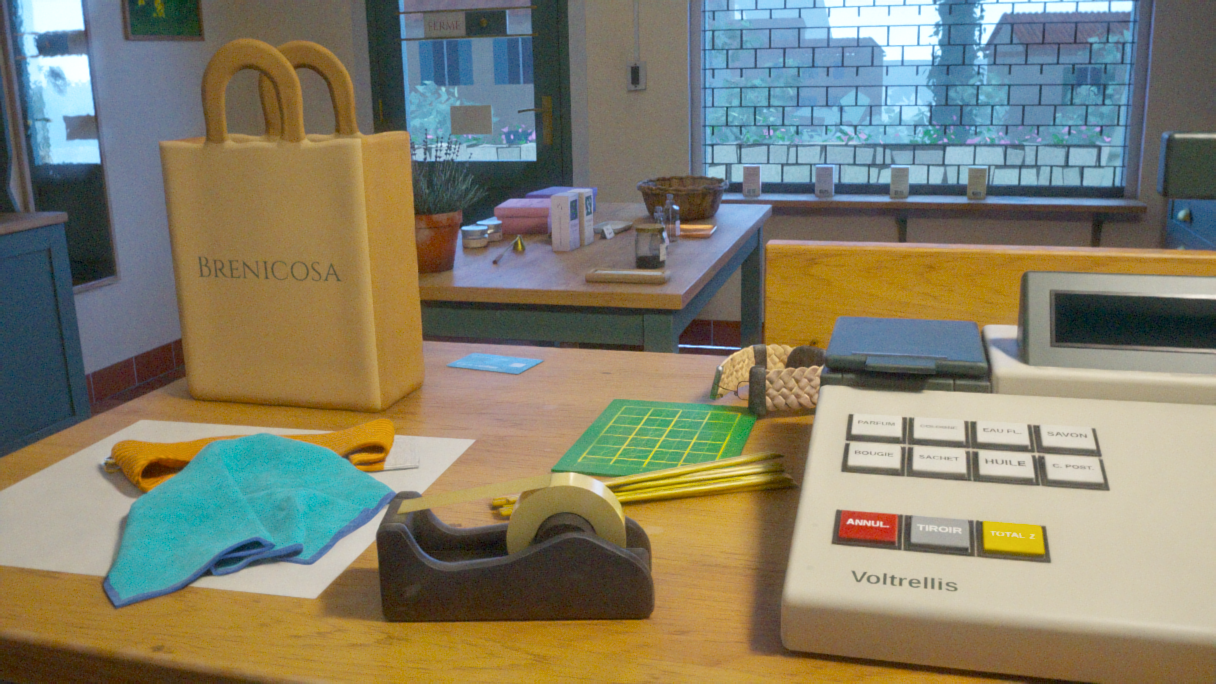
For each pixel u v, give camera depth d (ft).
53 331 11.044
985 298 3.239
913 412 2.221
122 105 13.852
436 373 3.528
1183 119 13.275
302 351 3.142
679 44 14.748
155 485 2.561
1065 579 1.731
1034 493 1.941
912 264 3.274
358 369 3.102
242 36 16.293
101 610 1.988
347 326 3.079
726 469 2.527
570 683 1.726
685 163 15.130
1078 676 1.662
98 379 13.676
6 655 1.926
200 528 2.281
